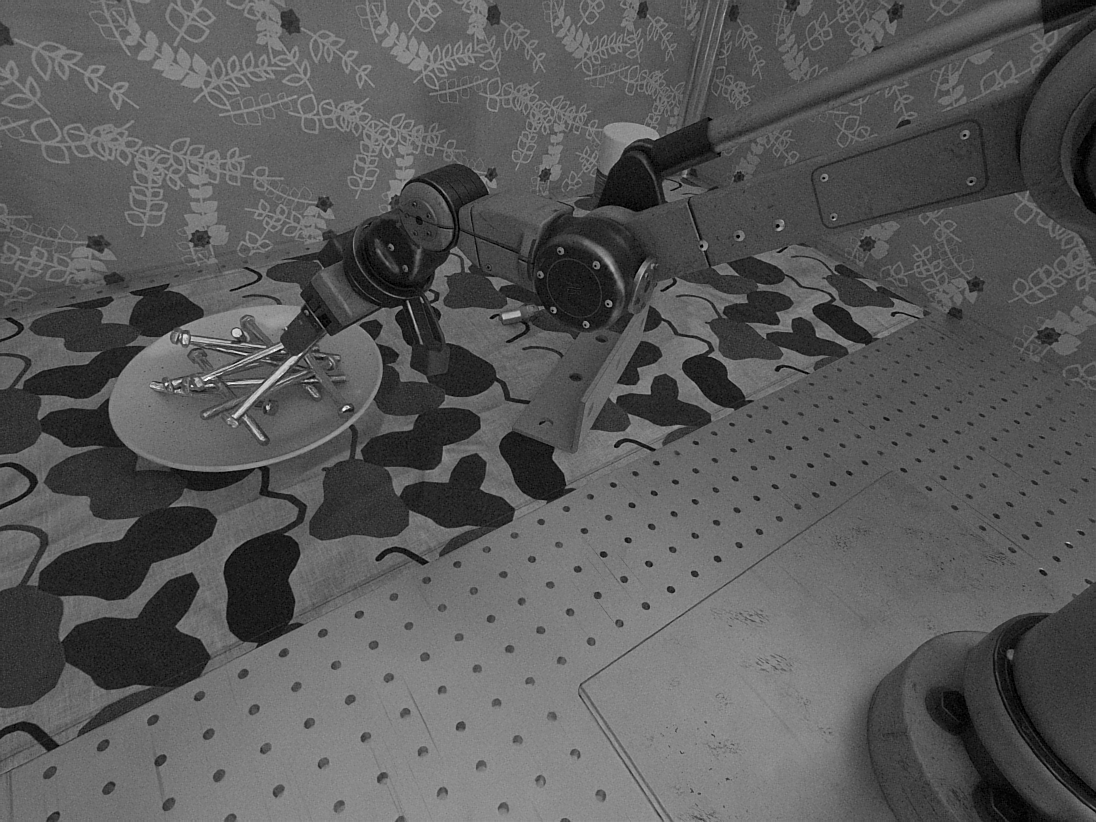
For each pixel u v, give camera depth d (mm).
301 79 644
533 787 339
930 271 768
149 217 642
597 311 284
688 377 624
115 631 382
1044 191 171
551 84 819
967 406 630
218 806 320
